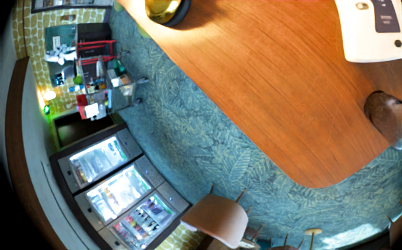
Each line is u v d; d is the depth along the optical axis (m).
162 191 2.265
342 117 0.114
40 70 1.212
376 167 0.593
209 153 1.557
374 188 0.586
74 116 2.658
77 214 0.808
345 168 0.118
